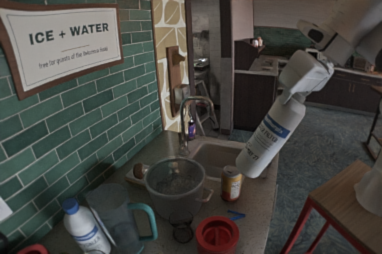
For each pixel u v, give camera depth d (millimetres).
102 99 693
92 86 640
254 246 472
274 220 1503
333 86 3371
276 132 435
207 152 1009
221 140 1003
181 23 1167
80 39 538
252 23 3975
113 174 787
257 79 2585
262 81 2567
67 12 464
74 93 574
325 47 302
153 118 1027
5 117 367
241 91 2748
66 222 372
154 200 552
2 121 361
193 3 3119
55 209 525
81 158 630
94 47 598
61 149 549
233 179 580
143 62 882
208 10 3079
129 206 401
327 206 529
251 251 458
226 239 491
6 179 377
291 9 3580
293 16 3631
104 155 736
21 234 412
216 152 988
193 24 3284
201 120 2700
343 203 521
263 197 639
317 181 1849
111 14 630
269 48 4165
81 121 616
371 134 2195
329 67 374
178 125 1331
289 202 1660
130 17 745
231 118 2833
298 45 3855
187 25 1215
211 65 3484
